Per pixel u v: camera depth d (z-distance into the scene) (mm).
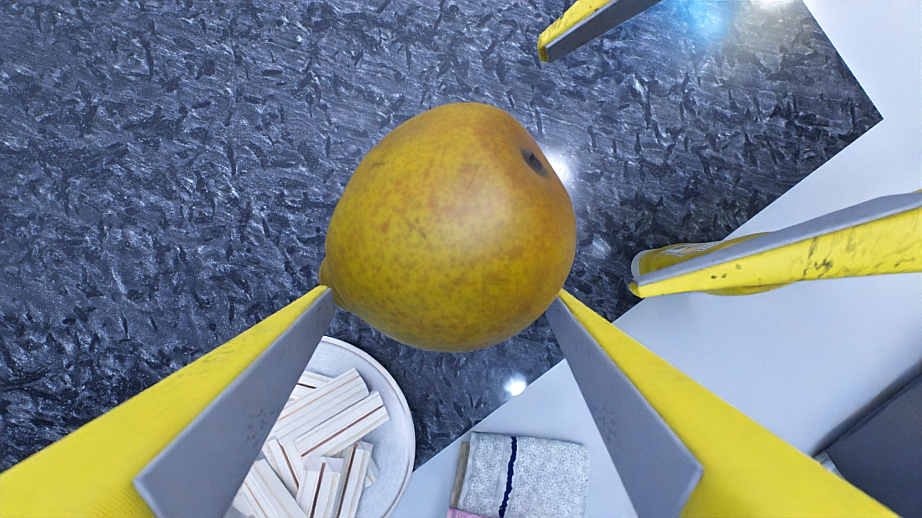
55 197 348
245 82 356
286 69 357
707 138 375
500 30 366
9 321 347
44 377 348
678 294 375
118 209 351
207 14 354
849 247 76
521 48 367
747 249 87
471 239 65
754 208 377
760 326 379
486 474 336
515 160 71
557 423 370
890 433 357
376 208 70
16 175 347
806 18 379
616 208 371
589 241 370
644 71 372
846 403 383
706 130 375
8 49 347
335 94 359
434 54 363
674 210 373
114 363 351
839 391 382
